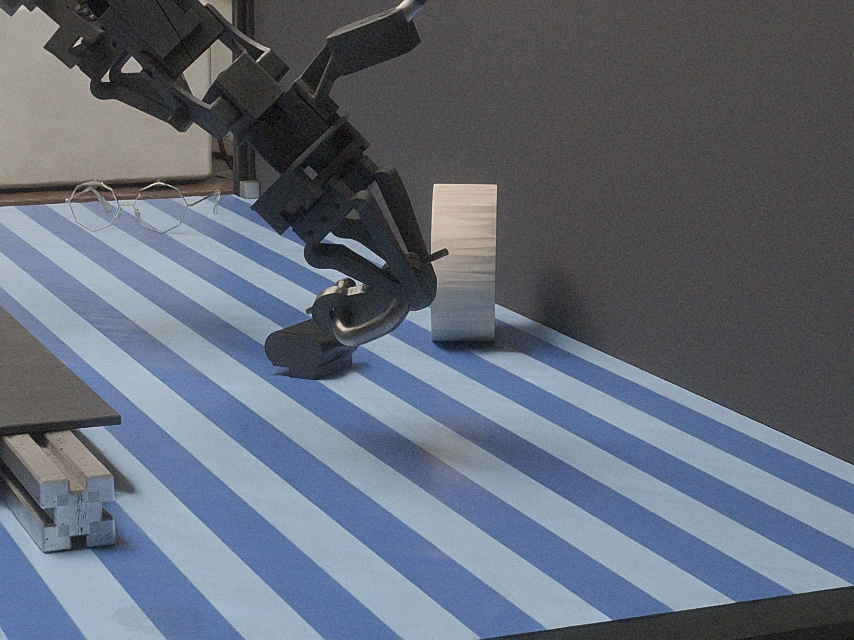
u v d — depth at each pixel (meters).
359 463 1.303
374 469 1.290
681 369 1.499
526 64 1.697
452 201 1.598
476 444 1.348
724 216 1.429
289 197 1.234
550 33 1.653
